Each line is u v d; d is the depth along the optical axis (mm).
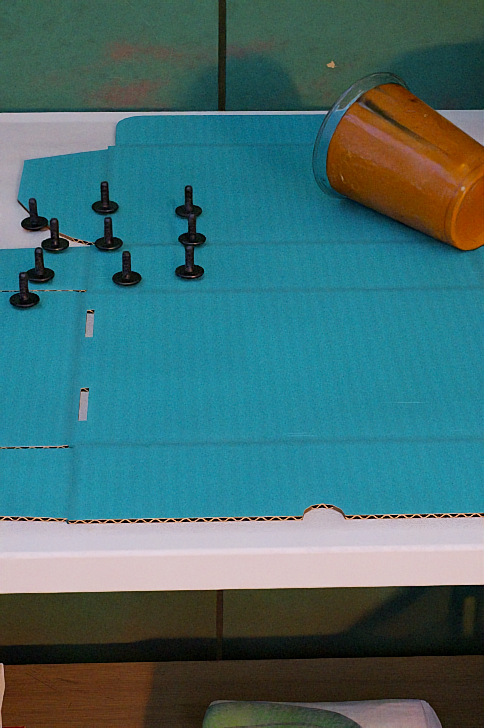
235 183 1229
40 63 1380
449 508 853
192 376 972
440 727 1490
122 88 1393
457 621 1681
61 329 1022
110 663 1621
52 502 854
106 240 1121
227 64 1387
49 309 1046
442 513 849
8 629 1660
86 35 1370
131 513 846
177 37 1374
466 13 1375
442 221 1102
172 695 1580
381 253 1124
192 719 1550
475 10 1374
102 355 993
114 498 858
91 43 1373
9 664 1682
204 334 1018
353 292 1072
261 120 1346
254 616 1666
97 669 1613
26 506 850
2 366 980
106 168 1253
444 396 954
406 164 1112
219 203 1196
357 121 1137
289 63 1389
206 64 1386
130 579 829
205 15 1366
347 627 1678
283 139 1309
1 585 827
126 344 1006
